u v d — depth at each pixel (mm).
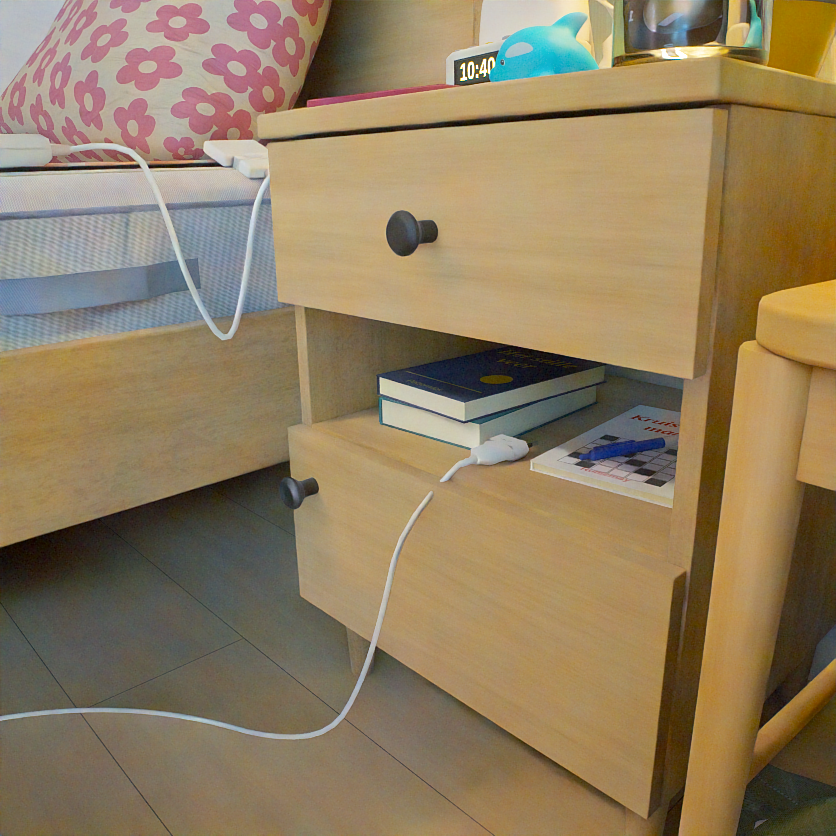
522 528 517
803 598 612
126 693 782
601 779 512
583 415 727
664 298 402
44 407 591
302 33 849
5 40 1276
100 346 612
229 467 719
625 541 478
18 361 571
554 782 657
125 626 903
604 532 490
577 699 513
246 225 724
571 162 425
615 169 406
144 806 636
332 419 730
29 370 578
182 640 874
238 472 727
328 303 625
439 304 529
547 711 537
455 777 666
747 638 343
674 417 689
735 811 376
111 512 647
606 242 420
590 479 563
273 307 764
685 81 361
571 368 718
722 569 345
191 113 770
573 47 530
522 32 533
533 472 591
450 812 628
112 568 1041
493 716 584
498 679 570
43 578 1015
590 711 506
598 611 482
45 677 808
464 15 880
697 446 426
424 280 535
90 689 789
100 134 845
